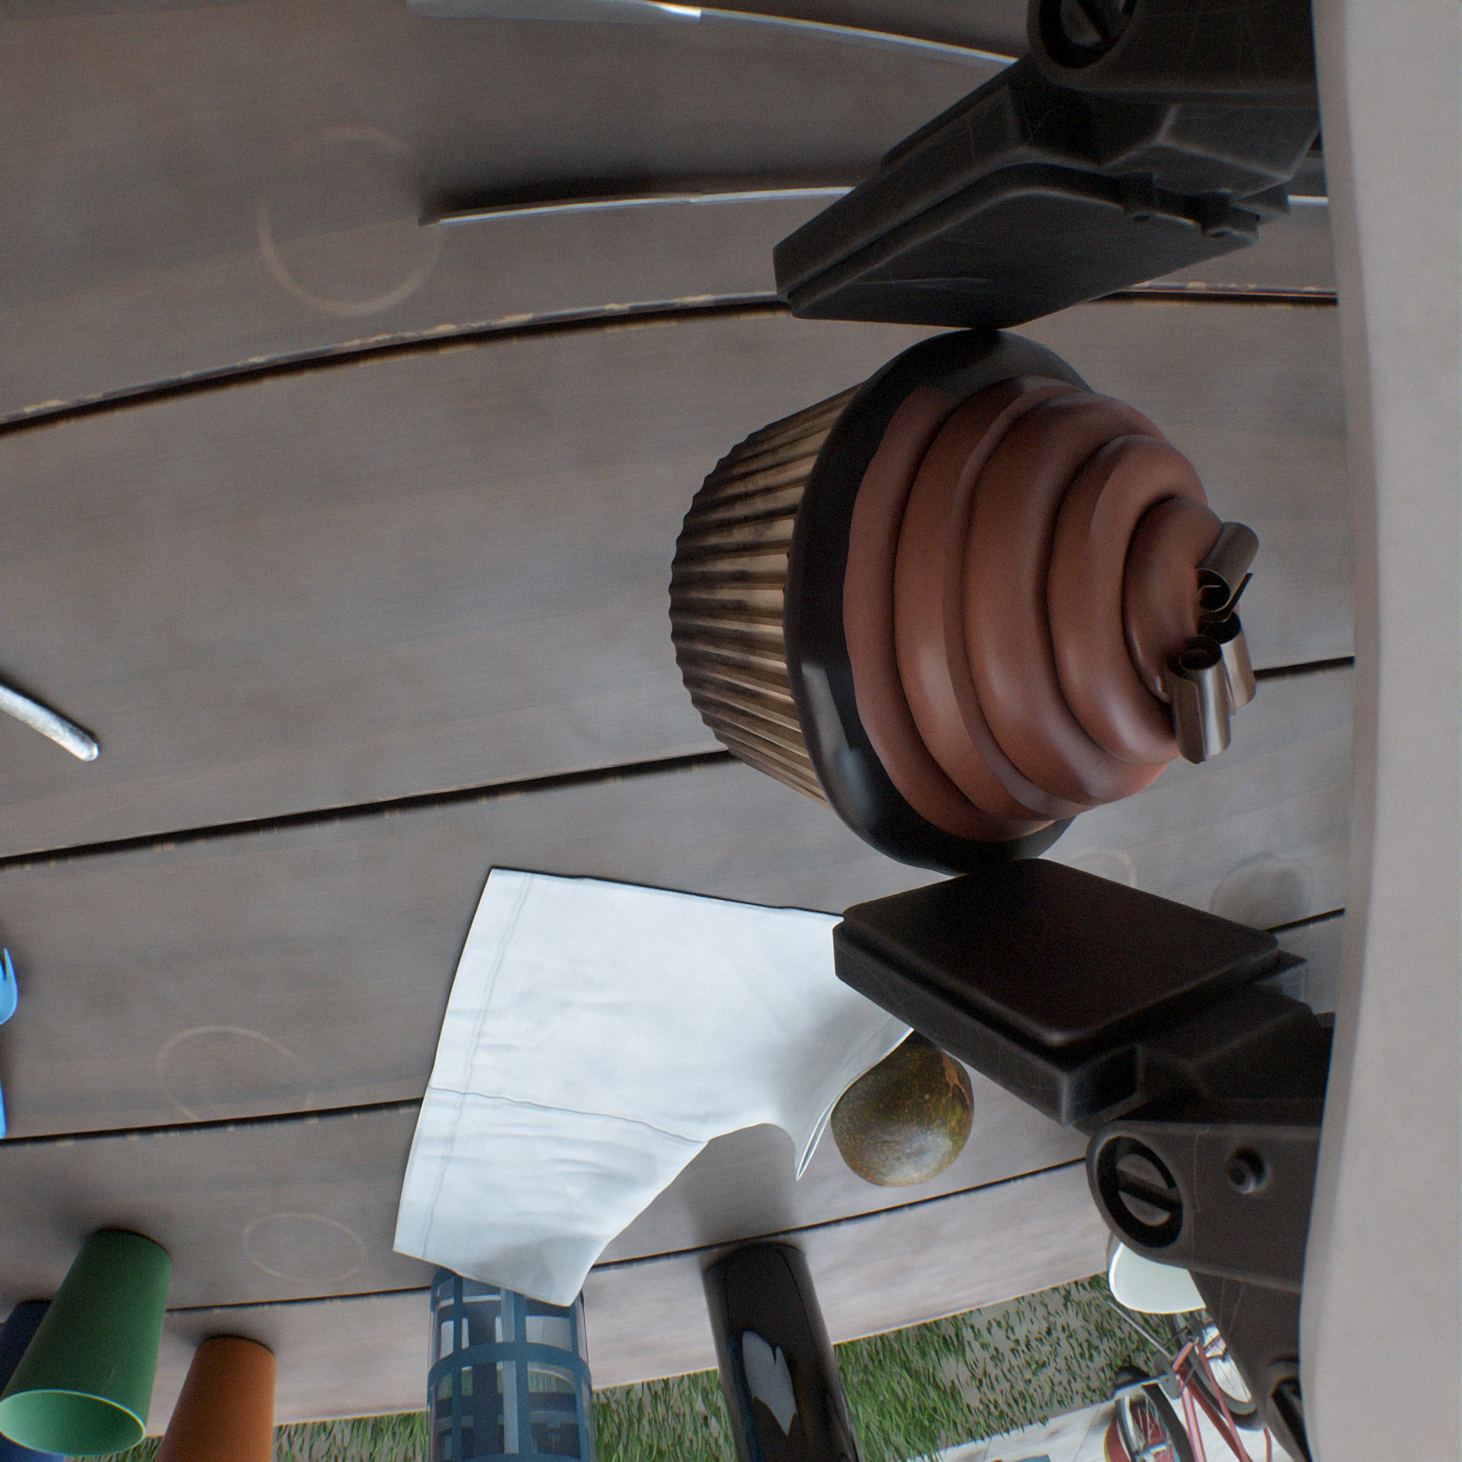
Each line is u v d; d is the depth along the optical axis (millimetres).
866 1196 571
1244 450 375
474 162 280
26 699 331
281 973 416
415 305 299
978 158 61
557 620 361
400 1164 489
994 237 71
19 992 397
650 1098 483
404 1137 479
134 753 354
